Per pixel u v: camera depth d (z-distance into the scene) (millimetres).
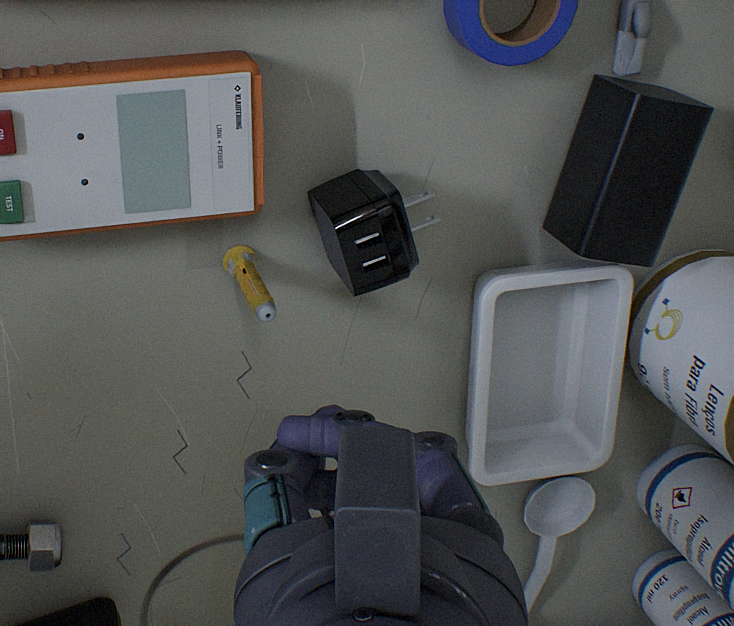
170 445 532
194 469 540
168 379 518
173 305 503
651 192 477
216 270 500
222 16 456
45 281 487
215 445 537
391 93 483
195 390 523
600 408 539
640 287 542
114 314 499
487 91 491
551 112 500
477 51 462
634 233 484
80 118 431
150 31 453
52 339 498
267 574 206
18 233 444
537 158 508
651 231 485
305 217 498
